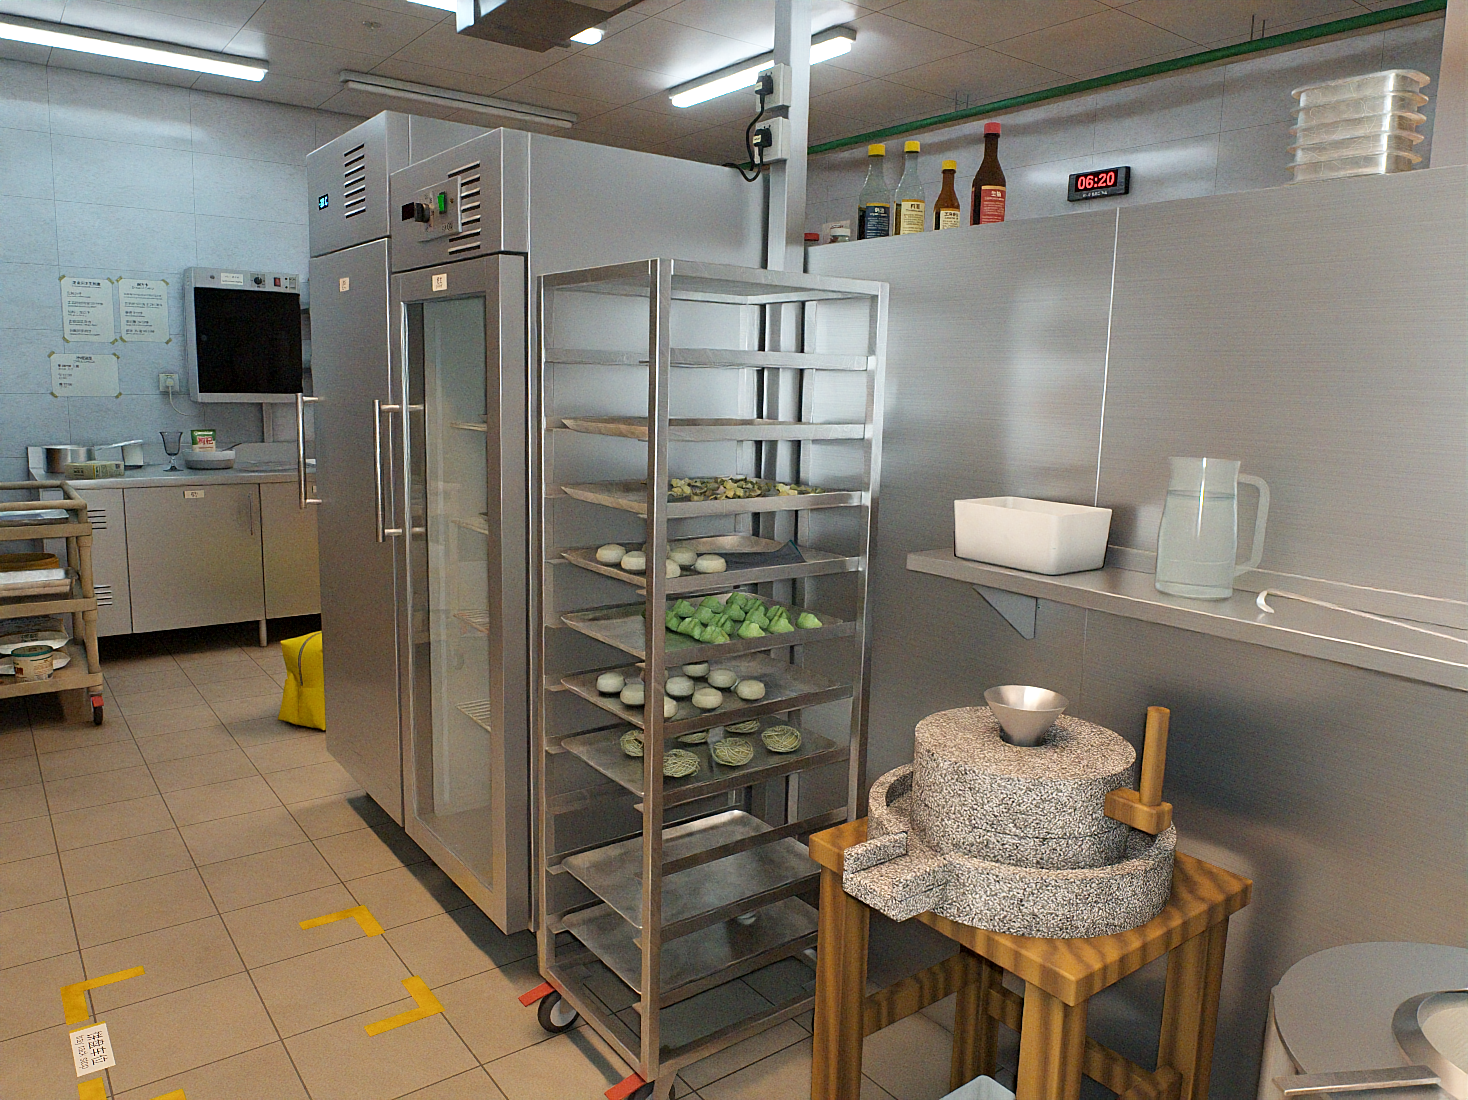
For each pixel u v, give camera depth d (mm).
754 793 2525
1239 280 1556
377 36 4200
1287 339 1506
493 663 2134
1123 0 3599
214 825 3031
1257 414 1550
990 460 1959
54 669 3956
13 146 4642
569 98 5089
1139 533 1721
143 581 4594
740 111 5259
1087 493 1796
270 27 4109
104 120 4839
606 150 2073
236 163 5205
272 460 5490
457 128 2528
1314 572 1500
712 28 4019
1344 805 1489
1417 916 1420
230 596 4824
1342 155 1512
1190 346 1626
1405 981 1184
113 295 4963
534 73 4678
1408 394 1384
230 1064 1985
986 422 1960
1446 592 1365
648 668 1684
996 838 1420
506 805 2146
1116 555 1743
